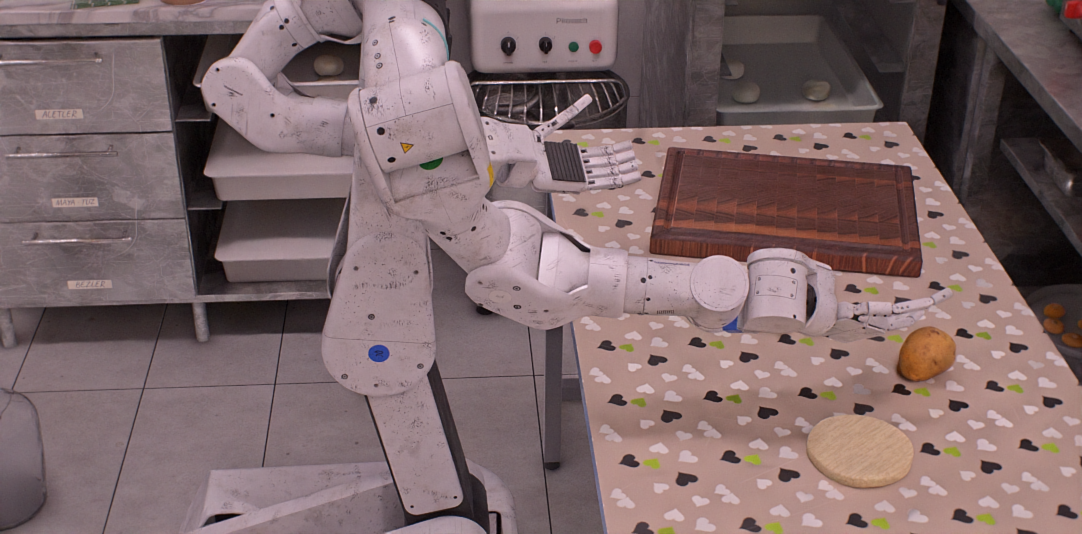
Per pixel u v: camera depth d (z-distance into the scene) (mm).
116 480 3082
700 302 1867
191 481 3081
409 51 1701
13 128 3158
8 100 3123
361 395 3348
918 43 3212
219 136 3480
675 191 2474
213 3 3060
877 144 2710
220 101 2072
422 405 2121
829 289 1926
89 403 3314
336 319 1968
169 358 3470
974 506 1832
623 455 1914
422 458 2172
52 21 3028
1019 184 3346
